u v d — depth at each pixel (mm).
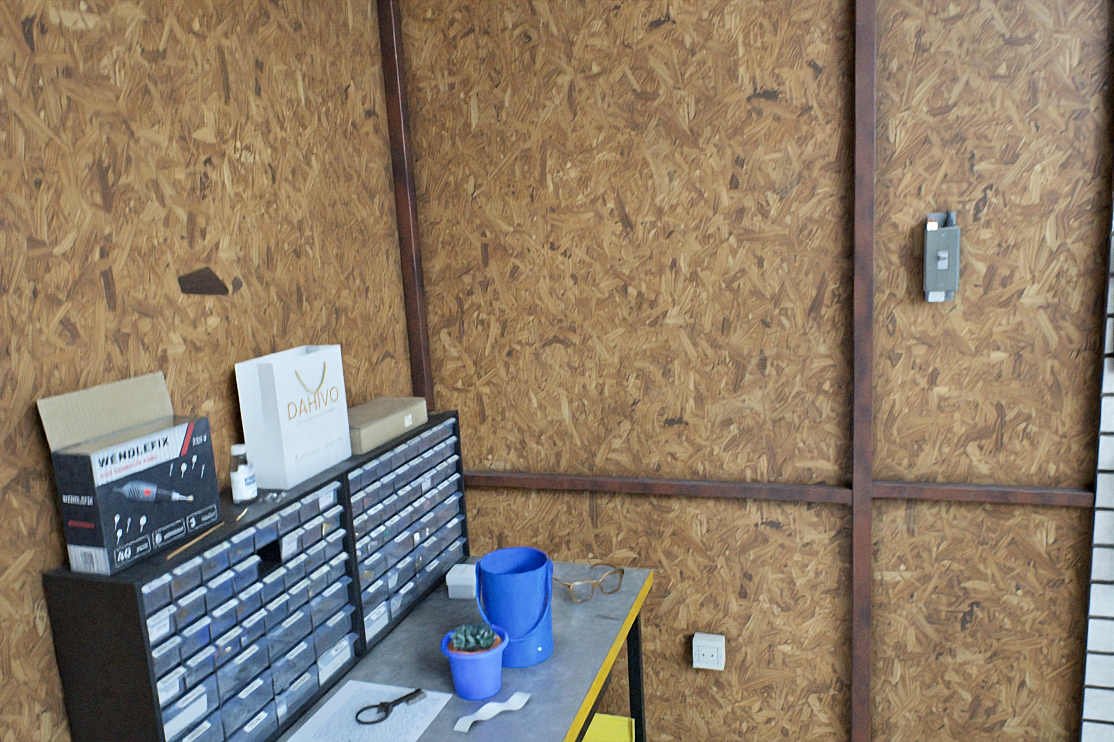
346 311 1860
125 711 1140
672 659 2105
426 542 1880
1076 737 1831
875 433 1844
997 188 1678
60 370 1177
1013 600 1819
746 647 2036
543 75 1926
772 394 1899
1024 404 1738
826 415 1870
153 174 1336
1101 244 1640
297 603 1455
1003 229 1689
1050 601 1795
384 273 2016
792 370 1875
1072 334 1686
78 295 1204
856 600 1887
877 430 1841
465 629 1479
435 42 1994
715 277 1890
